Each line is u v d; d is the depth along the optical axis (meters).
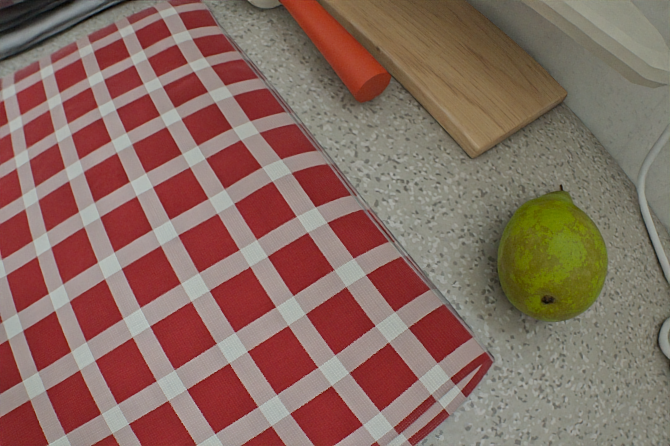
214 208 0.195
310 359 0.170
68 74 0.217
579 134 0.269
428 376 0.172
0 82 0.208
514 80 0.261
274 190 0.202
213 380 0.161
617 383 0.189
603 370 0.191
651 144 0.235
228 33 0.259
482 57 0.266
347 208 0.207
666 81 0.152
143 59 0.232
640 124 0.236
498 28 0.289
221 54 0.243
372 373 0.170
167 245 0.183
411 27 0.268
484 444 0.168
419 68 0.248
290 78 0.246
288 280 0.185
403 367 0.172
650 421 0.180
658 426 0.179
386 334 0.178
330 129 0.233
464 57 0.262
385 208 0.215
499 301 0.202
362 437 0.157
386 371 0.171
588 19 0.148
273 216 0.197
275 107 0.229
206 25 0.250
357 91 0.222
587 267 0.155
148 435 0.145
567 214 0.164
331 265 0.191
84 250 0.174
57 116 0.205
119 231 0.182
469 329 0.188
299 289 0.184
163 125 0.212
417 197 0.221
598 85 0.253
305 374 0.167
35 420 0.134
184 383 0.158
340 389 0.165
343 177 0.218
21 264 0.164
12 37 0.219
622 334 0.203
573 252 0.156
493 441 0.169
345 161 0.225
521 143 0.253
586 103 0.271
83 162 0.195
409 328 0.181
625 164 0.265
